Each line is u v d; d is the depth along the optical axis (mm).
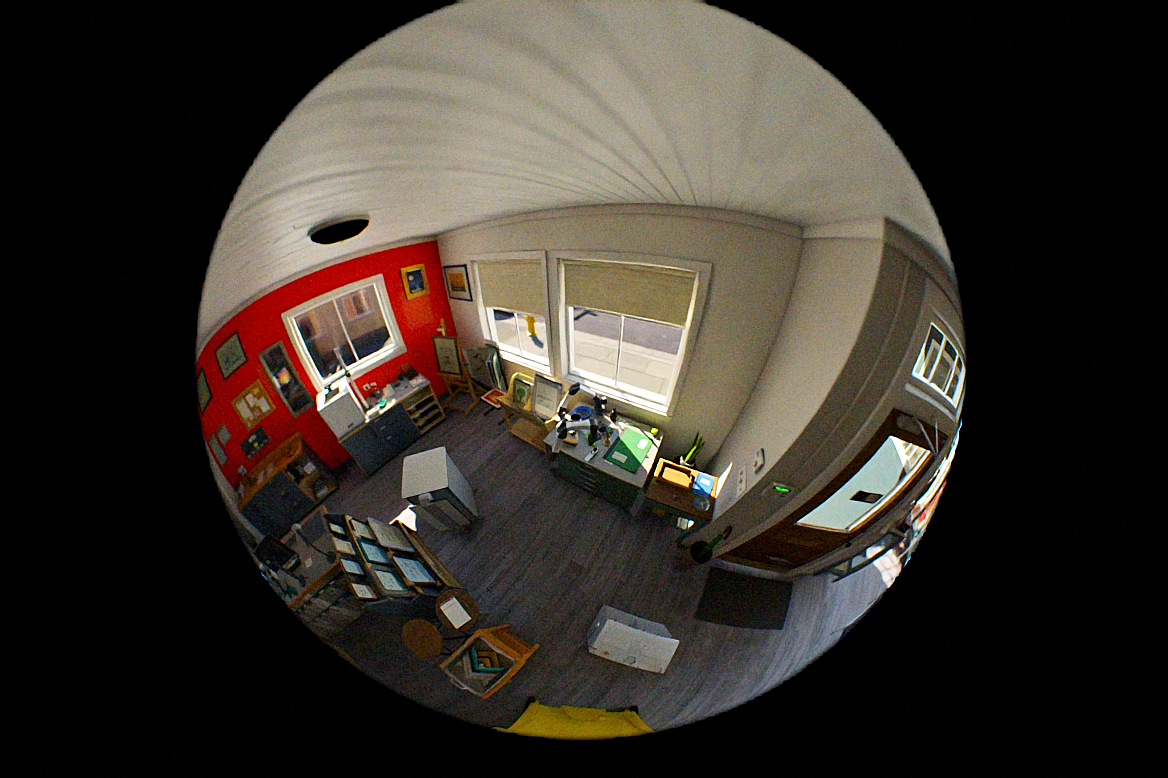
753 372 1415
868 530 444
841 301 514
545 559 1591
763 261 1066
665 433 2152
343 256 1616
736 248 1126
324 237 502
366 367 2249
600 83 178
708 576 1306
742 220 1009
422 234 2113
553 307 2148
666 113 245
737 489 1067
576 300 2037
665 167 554
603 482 1842
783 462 752
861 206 236
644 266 1539
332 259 1505
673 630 926
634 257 1503
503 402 2448
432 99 151
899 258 199
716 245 1187
